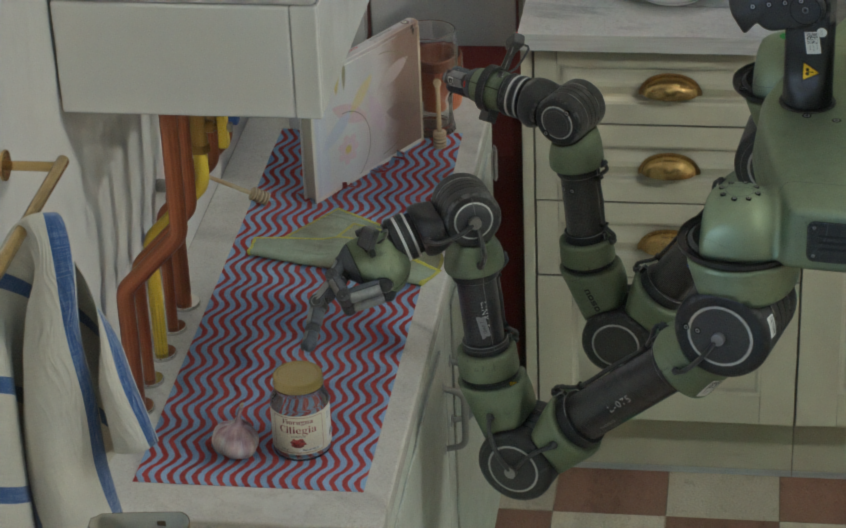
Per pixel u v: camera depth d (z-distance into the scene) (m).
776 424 4.206
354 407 2.951
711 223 2.730
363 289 2.875
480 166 3.668
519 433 3.007
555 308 4.149
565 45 3.861
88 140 2.817
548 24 3.889
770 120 2.878
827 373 4.141
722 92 3.911
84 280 2.399
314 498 2.783
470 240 2.906
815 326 4.099
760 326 2.758
